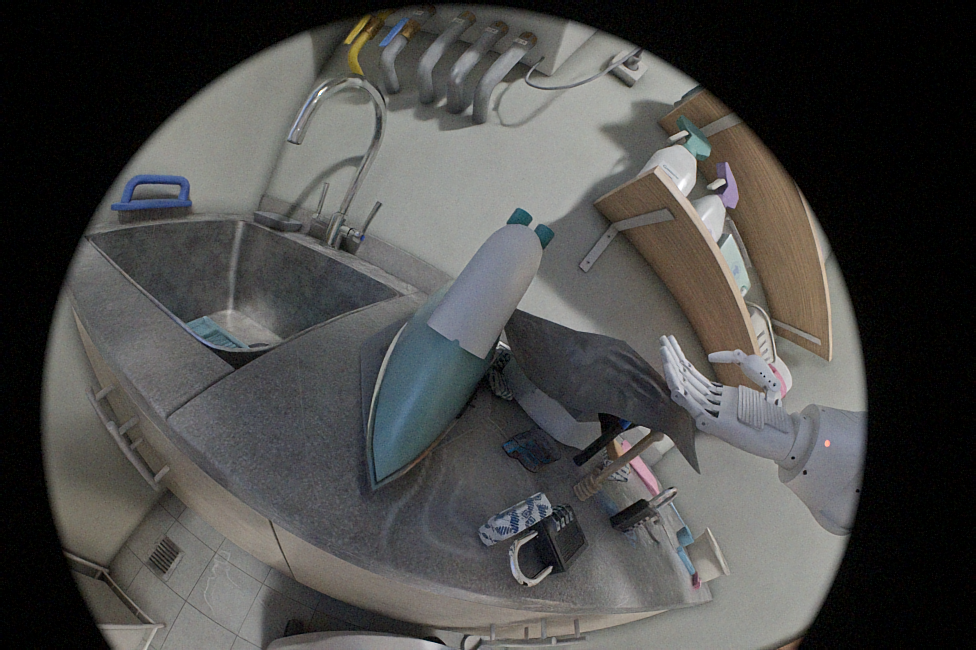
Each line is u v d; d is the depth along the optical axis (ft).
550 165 0.913
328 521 0.285
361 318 0.756
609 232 1.087
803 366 0.667
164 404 0.205
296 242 1.076
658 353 1.514
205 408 0.257
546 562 0.416
